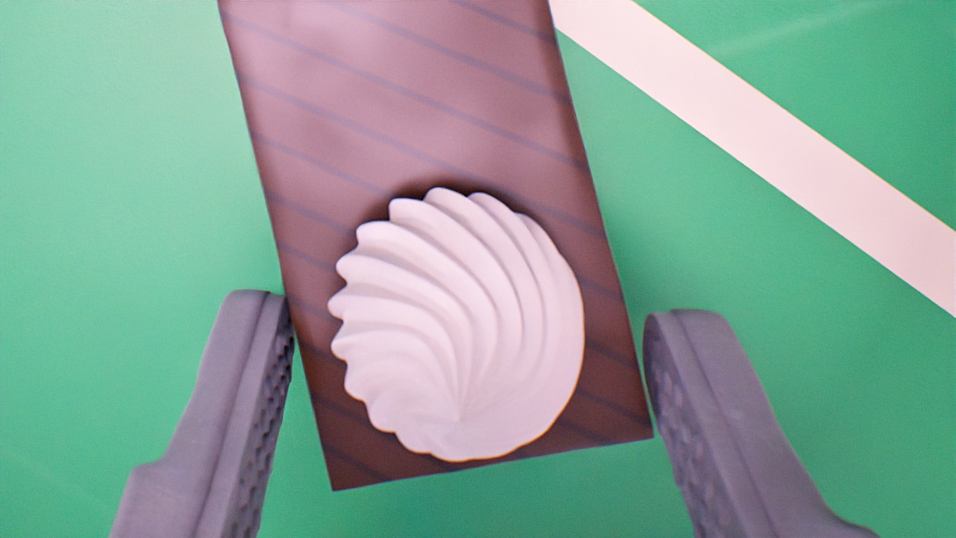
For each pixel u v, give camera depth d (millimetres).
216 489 91
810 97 147
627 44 151
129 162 163
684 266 150
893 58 146
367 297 98
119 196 163
